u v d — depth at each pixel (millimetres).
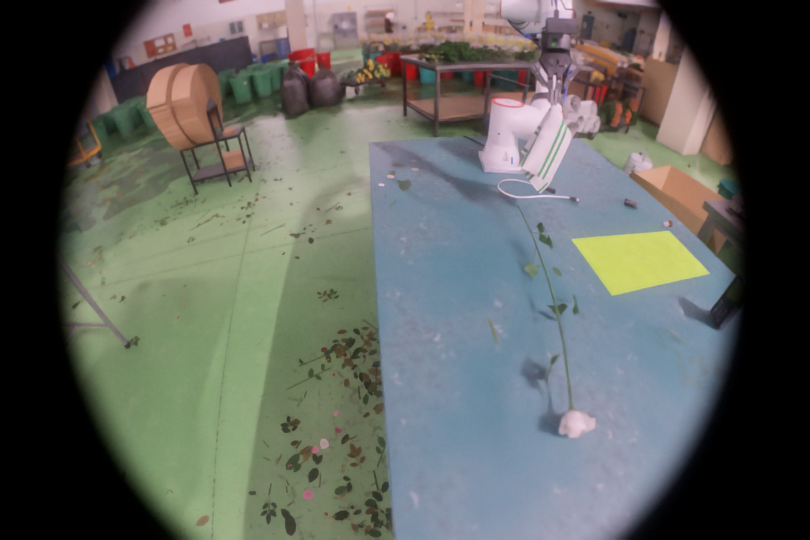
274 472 1029
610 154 3260
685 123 3269
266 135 3858
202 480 972
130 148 4304
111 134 5488
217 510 897
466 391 496
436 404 481
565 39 599
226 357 1413
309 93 4590
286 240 2114
